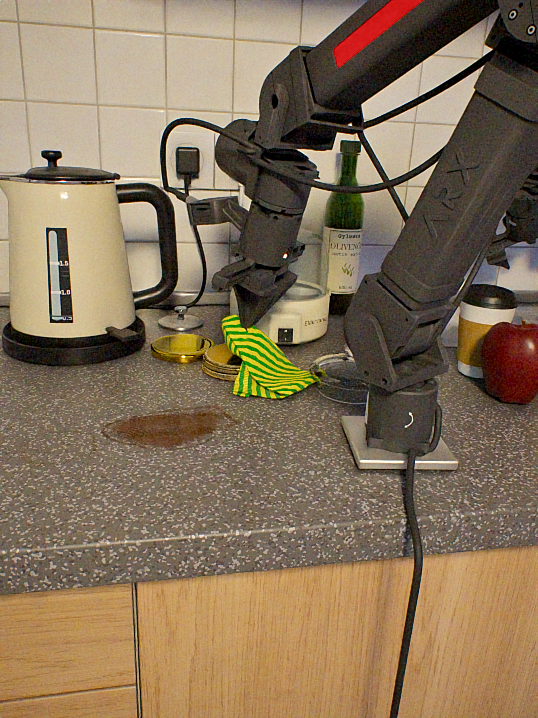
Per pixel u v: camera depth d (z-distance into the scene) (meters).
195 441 0.539
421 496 0.471
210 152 0.895
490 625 0.558
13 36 0.804
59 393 0.624
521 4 0.346
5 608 0.450
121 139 0.874
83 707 0.500
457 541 0.460
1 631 0.457
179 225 0.935
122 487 0.464
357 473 0.500
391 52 0.441
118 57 0.836
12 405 0.592
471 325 0.693
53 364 0.692
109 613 0.470
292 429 0.570
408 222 0.454
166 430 0.557
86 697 0.497
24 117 0.841
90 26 0.816
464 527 0.456
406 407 0.497
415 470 0.509
